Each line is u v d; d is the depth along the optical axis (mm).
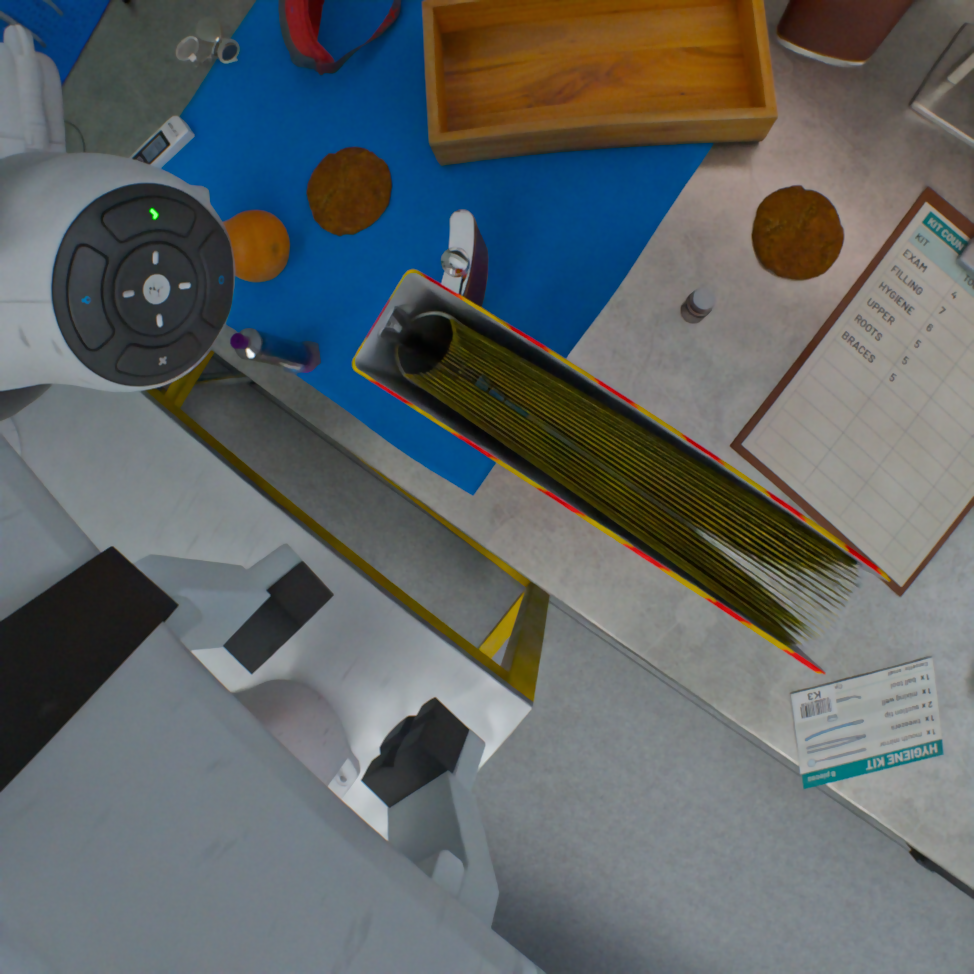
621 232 561
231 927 58
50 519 76
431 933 75
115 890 53
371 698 694
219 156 610
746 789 1459
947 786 548
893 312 527
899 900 1418
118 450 721
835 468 544
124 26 618
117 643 69
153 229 188
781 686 566
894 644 548
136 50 618
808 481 548
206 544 711
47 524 75
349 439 610
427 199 584
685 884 1496
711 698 577
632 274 563
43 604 64
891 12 449
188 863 60
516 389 281
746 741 1453
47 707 55
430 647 680
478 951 78
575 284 570
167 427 709
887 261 524
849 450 541
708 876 1486
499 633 1309
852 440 540
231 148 608
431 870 93
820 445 545
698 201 549
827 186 531
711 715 1461
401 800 118
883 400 534
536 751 1527
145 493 719
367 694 694
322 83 590
